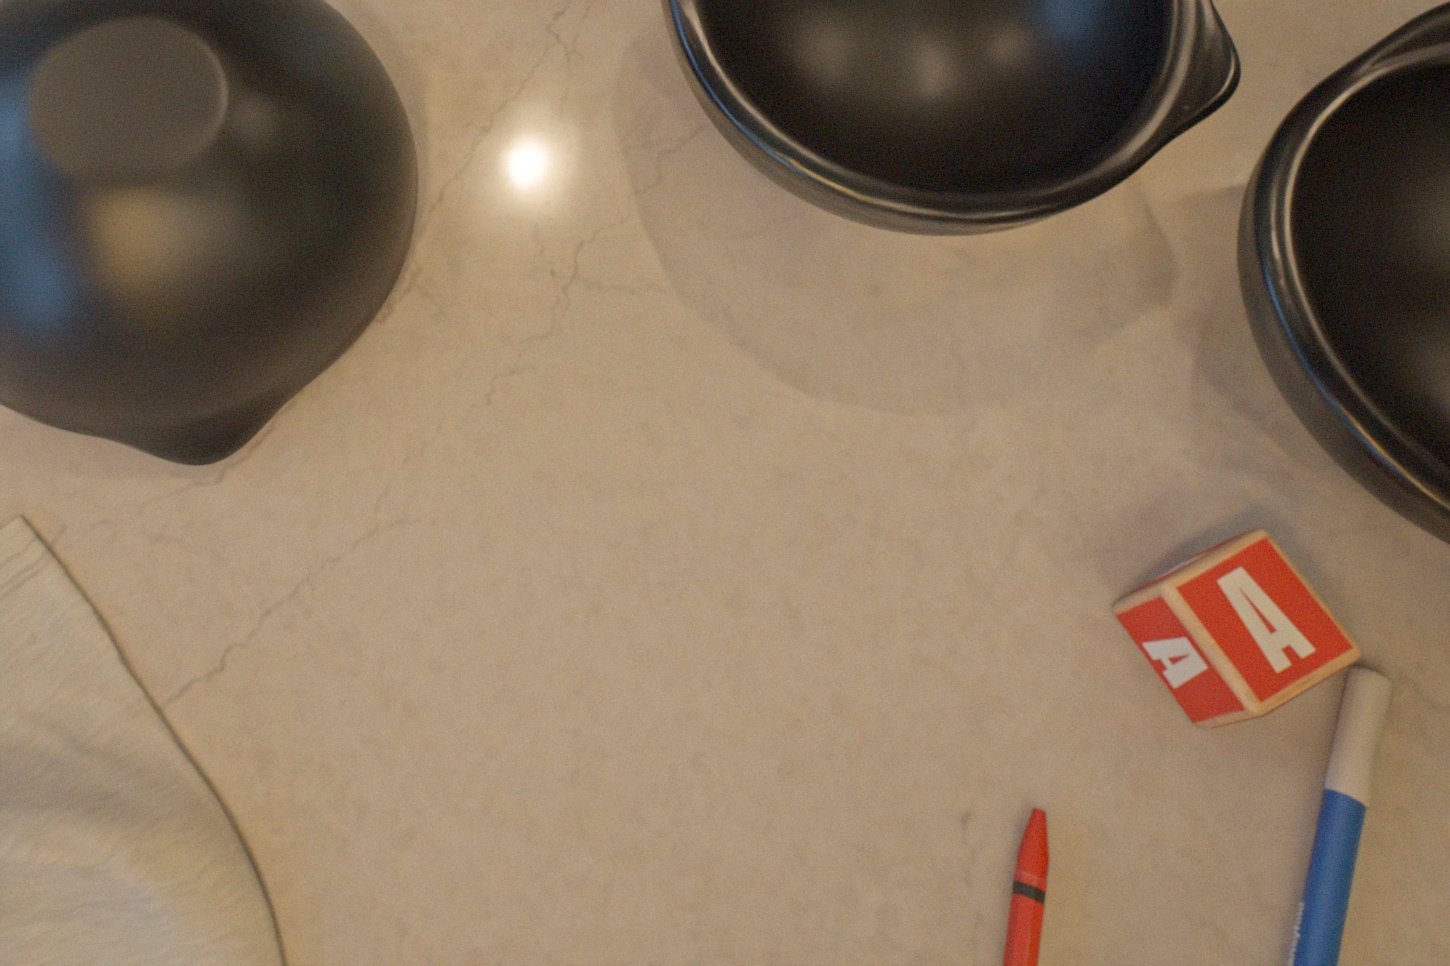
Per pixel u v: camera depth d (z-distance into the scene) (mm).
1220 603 484
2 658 493
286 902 470
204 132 490
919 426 544
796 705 501
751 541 523
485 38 605
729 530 524
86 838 453
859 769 495
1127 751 503
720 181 583
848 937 475
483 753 490
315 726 490
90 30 505
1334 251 558
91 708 487
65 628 497
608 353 549
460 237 566
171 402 504
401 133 549
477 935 469
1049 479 539
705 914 475
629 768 490
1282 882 490
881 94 591
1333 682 517
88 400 503
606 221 572
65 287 485
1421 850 497
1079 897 484
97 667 493
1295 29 627
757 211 578
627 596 513
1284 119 524
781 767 493
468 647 503
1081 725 505
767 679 504
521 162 581
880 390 549
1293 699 513
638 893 476
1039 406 551
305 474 524
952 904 480
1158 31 537
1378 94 539
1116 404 553
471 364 545
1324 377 481
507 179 578
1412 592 531
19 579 503
